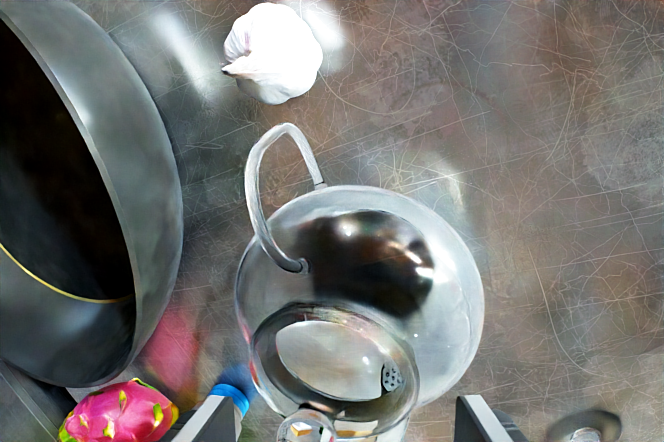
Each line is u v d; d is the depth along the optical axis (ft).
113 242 1.191
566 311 0.926
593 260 0.854
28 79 1.011
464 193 0.869
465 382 1.102
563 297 0.913
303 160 0.932
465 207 0.882
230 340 1.266
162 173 0.870
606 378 0.979
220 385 1.355
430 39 0.751
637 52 0.651
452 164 0.848
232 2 0.811
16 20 0.636
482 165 0.832
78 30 0.744
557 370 1.007
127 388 1.396
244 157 0.967
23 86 1.027
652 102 0.681
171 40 0.881
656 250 0.801
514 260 0.906
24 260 1.371
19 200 1.235
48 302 1.369
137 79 0.871
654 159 0.725
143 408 1.365
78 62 0.708
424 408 1.186
